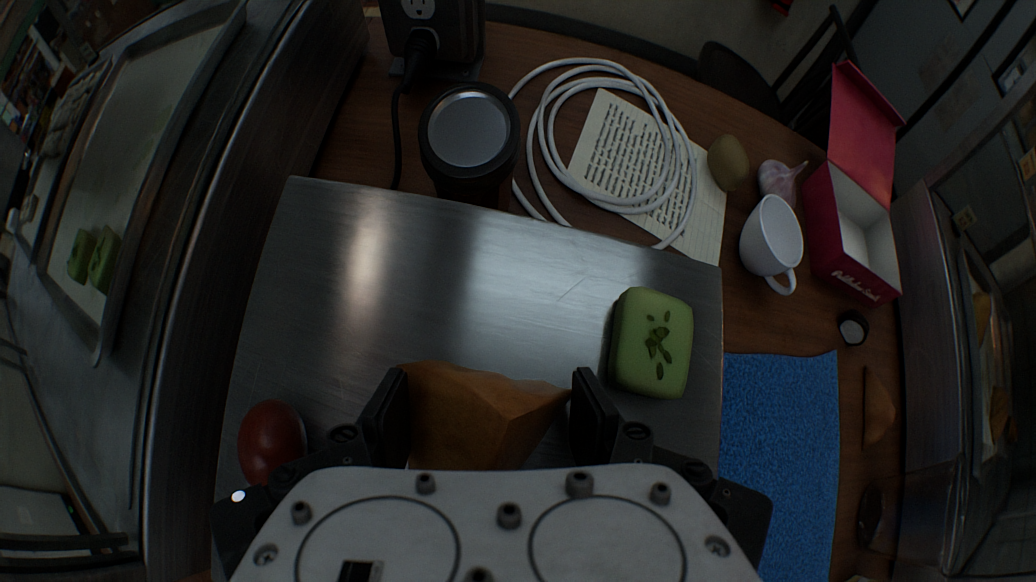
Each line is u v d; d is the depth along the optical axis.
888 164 0.282
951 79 0.399
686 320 0.155
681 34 1.436
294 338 0.162
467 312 0.172
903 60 0.640
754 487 0.250
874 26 0.772
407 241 0.180
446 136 0.219
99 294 0.139
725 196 0.335
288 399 0.154
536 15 1.559
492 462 0.114
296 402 0.154
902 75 0.664
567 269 0.181
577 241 0.185
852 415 0.273
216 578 0.119
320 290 0.170
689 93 0.375
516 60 0.368
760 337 0.294
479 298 0.174
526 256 0.181
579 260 0.182
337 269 0.174
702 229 0.321
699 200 0.330
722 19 1.278
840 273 0.292
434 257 0.179
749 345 0.291
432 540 0.051
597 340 0.171
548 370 0.166
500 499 0.063
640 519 0.056
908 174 0.705
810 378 0.279
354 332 0.166
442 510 0.059
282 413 0.130
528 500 0.063
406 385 0.136
